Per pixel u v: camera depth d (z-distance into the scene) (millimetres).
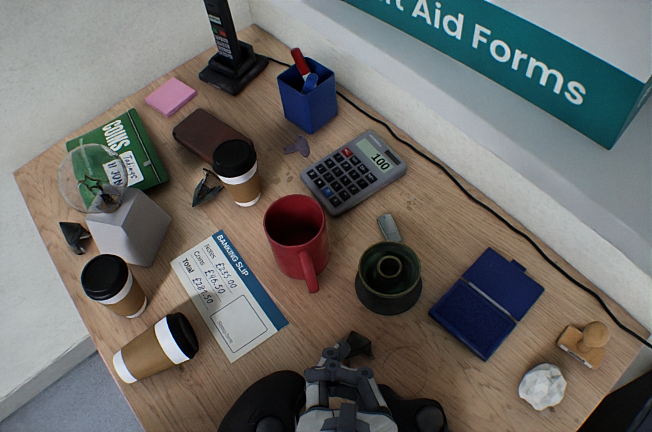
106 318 689
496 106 297
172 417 602
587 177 261
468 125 306
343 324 654
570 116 277
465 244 701
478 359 607
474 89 306
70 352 1347
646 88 241
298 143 836
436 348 622
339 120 859
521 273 661
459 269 680
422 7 313
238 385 620
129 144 837
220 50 908
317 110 812
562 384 547
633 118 279
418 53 330
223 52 905
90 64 871
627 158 266
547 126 284
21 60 773
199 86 947
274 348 644
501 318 621
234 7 1008
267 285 696
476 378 594
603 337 531
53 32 782
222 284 702
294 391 572
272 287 694
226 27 844
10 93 795
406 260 660
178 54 992
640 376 646
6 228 960
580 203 262
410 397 591
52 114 880
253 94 918
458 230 715
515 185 678
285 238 732
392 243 658
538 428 550
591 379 573
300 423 430
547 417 555
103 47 867
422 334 634
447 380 597
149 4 874
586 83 253
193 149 836
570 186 261
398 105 804
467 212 730
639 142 271
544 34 255
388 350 627
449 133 736
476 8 280
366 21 356
